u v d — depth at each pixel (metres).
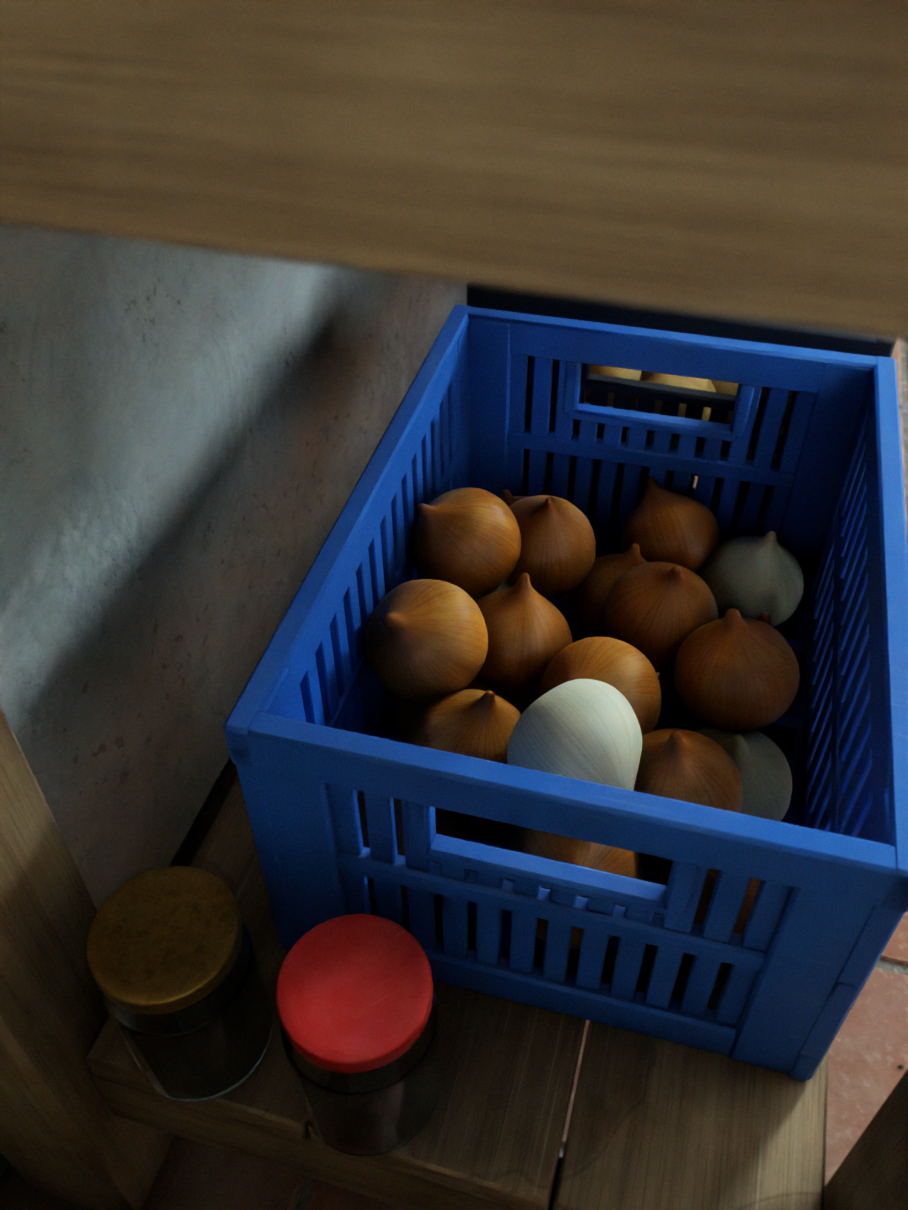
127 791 0.777
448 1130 0.532
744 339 0.730
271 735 0.463
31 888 0.485
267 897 0.628
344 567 0.556
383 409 1.204
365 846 0.580
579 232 0.180
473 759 0.452
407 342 1.246
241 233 0.199
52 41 0.183
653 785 0.559
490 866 0.491
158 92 0.184
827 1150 0.711
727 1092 0.544
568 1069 0.554
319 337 0.976
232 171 0.190
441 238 0.188
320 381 0.999
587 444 0.779
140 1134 0.660
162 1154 0.702
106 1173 0.624
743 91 0.158
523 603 0.646
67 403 0.617
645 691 0.597
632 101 0.163
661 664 0.668
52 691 0.657
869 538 0.587
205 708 0.886
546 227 0.181
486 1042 0.564
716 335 0.734
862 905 0.433
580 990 0.554
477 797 0.451
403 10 0.164
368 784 0.466
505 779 0.445
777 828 0.426
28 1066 0.516
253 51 0.175
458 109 0.172
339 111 0.177
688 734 0.580
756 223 0.171
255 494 0.903
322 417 1.022
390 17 0.165
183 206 0.198
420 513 0.655
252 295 0.825
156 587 0.764
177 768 0.854
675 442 0.857
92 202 0.203
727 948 0.488
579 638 0.765
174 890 0.507
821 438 0.724
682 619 0.655
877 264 0.170
